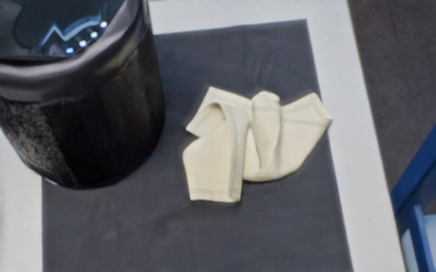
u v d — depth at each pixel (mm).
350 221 582
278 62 643
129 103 507
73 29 448
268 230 580
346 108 622
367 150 606
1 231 596
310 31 656
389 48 1707
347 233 578
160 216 592
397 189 830
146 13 471
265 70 641
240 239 580
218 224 586
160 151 615
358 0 1766
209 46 655
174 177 605
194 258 576
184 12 672
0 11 456
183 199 597
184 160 593
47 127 487
